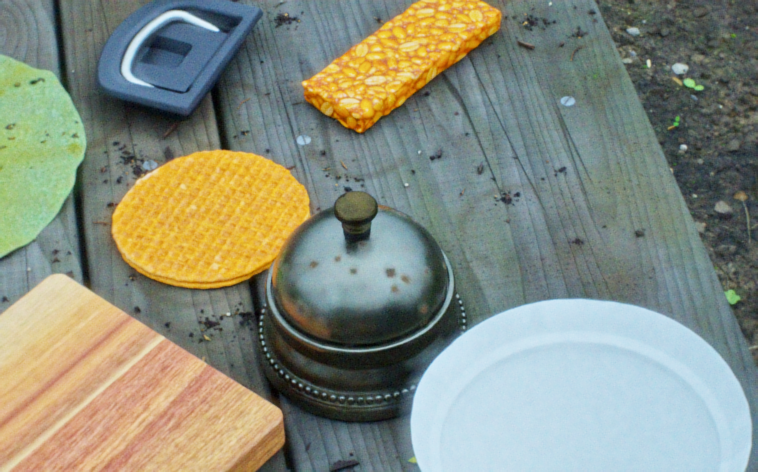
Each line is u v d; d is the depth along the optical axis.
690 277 0.957
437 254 0.893
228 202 0.999
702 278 0.957
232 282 0.963
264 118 1.053
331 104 1.042
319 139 1.039
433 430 0.765
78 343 0.911
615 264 0.966
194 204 0.999
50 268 0.977
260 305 0.959
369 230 0.877
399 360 0.884
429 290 0.880
